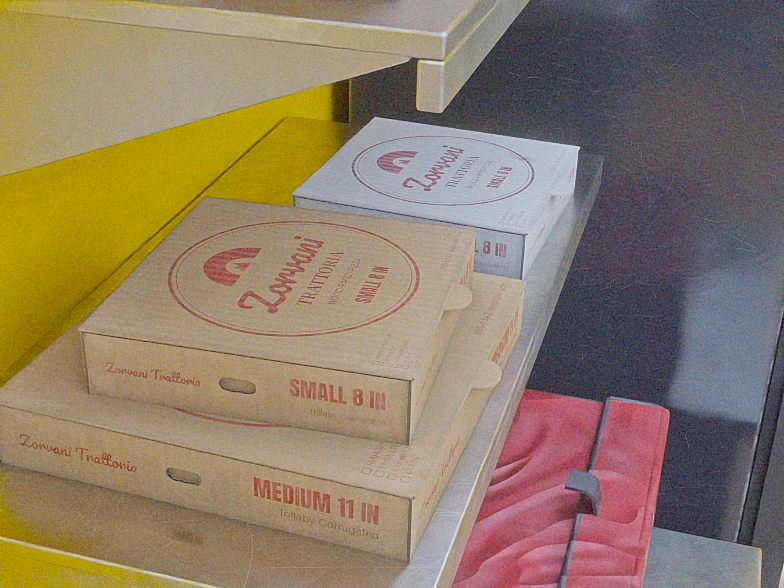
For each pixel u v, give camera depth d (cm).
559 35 137.2
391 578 68.5
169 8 52.1
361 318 75.3
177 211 112.9
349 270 81.0
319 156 125.2
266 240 84.8
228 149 122.4
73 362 79.1
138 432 72.3
